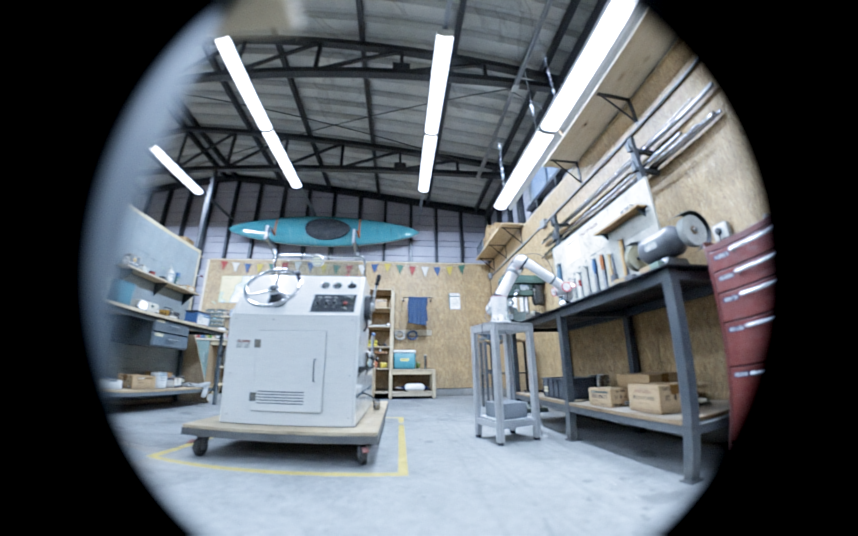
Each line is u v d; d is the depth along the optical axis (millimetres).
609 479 1169
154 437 1630
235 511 890
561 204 3200
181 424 2132
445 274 5778
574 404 1866
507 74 3321
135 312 2223
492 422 1956
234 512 881
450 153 4854
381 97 3869
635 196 1893
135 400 2702
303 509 969
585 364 2755
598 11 2347
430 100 3130
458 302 5643
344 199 6146
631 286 1414
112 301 119
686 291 1627
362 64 3299
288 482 1212
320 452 1708
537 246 3843
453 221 6218
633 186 1909
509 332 2363
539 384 3693
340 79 3640
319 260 2272
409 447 1867
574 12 2433
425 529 865
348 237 5553
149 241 2993
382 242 5635
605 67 1731
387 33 3005
